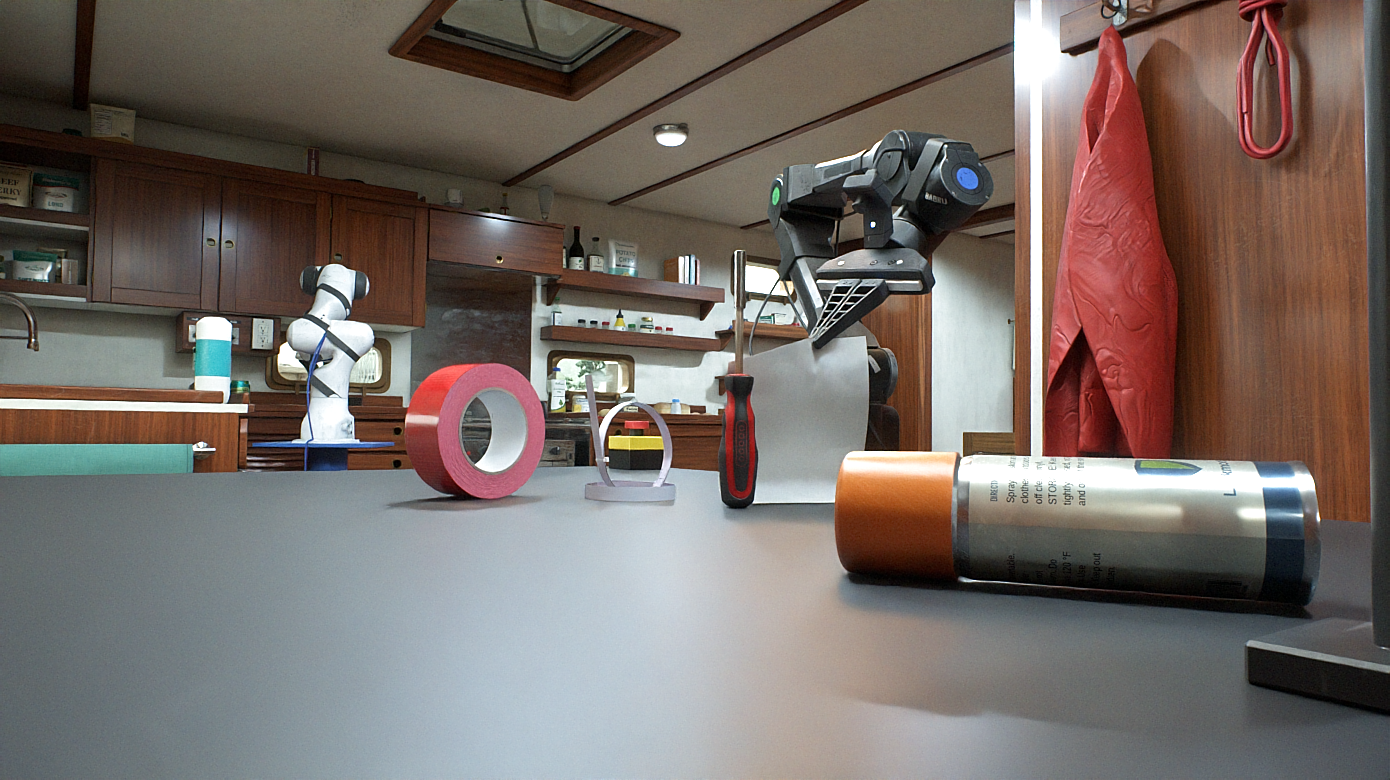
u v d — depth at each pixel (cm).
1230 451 143.5
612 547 50.3
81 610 31.9
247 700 21.8
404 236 377.1
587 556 46.7
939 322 514.9
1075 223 146.6
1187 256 149.9
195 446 184.9
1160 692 23.4
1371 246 24.2
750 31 264.4
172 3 251.2
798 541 54.0
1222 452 144.5
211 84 311.1
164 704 21.4
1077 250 146.4
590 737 19.5
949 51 276.6
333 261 359.4
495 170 411.5
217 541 50.8
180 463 177.7
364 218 367.6
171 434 182.8
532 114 337.0
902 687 23.6
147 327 346.1
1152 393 141.3
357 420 332.4
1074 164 158.1
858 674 24.8
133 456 173.3
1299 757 18.8
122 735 19.2
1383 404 23.7
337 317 285.8
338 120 346.4
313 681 23.4
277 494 84.8
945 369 517.2
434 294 412.5
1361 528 65.8
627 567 43.2
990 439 300.4
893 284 83.9
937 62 285.0
